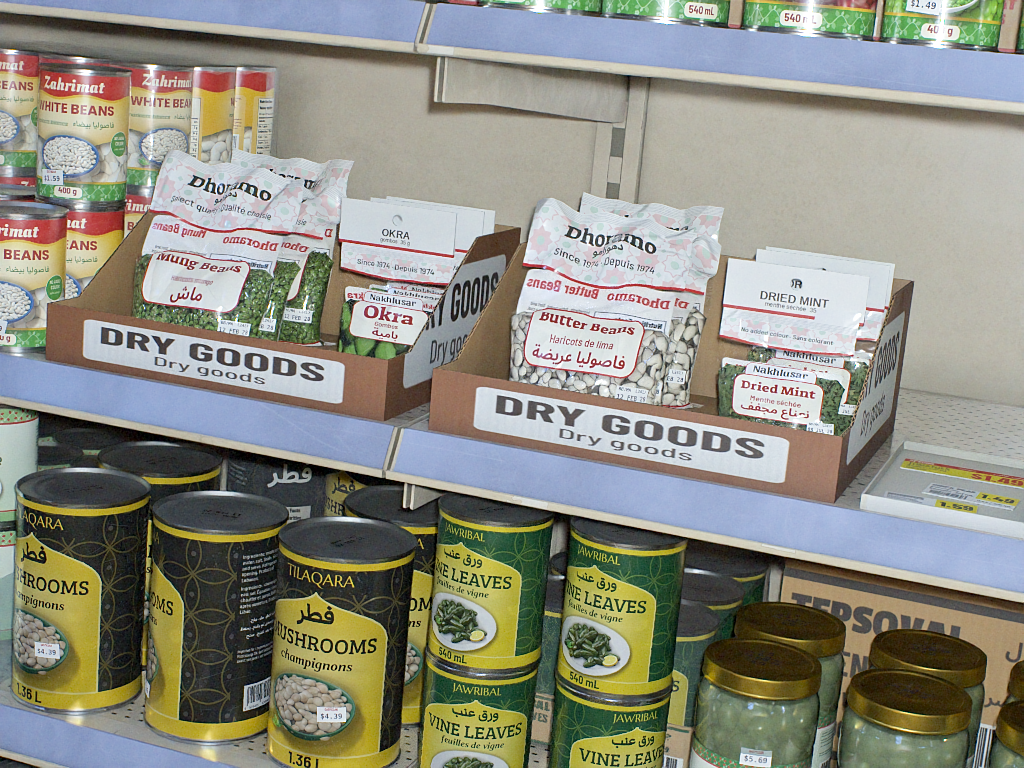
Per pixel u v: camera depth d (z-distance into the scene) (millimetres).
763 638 1244
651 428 1151
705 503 1128
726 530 1118
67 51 1598
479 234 1377
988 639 1336
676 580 1209
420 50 1132
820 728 1256
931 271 1500
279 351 1245
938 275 1499
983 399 1503
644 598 1195
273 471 1636
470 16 1133
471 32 1129
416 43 1140
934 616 1349
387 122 1666
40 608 1363
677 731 1354
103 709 1388
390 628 1298
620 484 1149
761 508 1116
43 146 1387
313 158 1702
